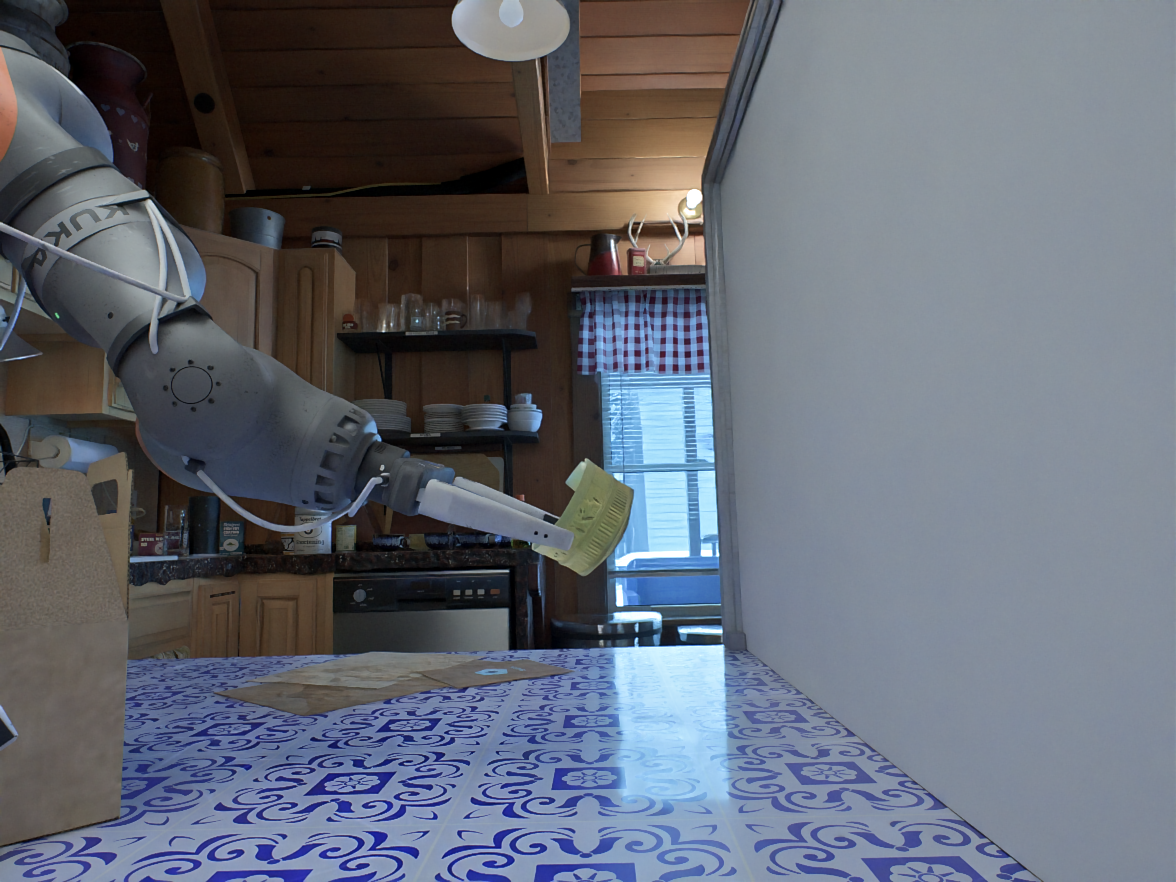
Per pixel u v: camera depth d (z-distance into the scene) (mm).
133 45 3228
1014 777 446
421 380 3397
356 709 896
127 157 2631
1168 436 318
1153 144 322
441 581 2627
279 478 646
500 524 619
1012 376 435
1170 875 324
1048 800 412
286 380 665
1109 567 357
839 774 612
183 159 2965
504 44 2098
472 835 507
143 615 2058
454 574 2631
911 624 588
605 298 3341
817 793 570
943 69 509
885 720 648
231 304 2951
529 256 3452
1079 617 381
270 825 535
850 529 724
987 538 469
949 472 517
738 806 547
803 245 856
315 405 658
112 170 705
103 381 2441
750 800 559
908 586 591
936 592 542
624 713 840
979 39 461
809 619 876
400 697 957
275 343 3078
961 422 498
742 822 517
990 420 461
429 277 3436
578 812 544
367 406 3104
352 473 660
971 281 479
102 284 637
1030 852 431
